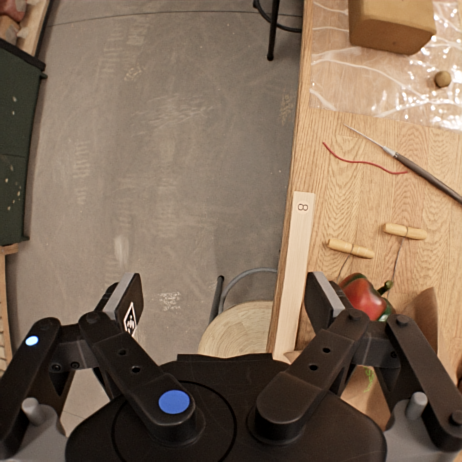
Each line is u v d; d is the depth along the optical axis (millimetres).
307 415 67
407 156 356
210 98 1156
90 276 1274
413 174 357
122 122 1199
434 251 363
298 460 59
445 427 61
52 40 1198
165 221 1217
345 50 350
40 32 1109
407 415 73
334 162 367
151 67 1167
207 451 62
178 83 1163
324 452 60
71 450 58
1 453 54
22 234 1285
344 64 353
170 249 1225
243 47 1124
